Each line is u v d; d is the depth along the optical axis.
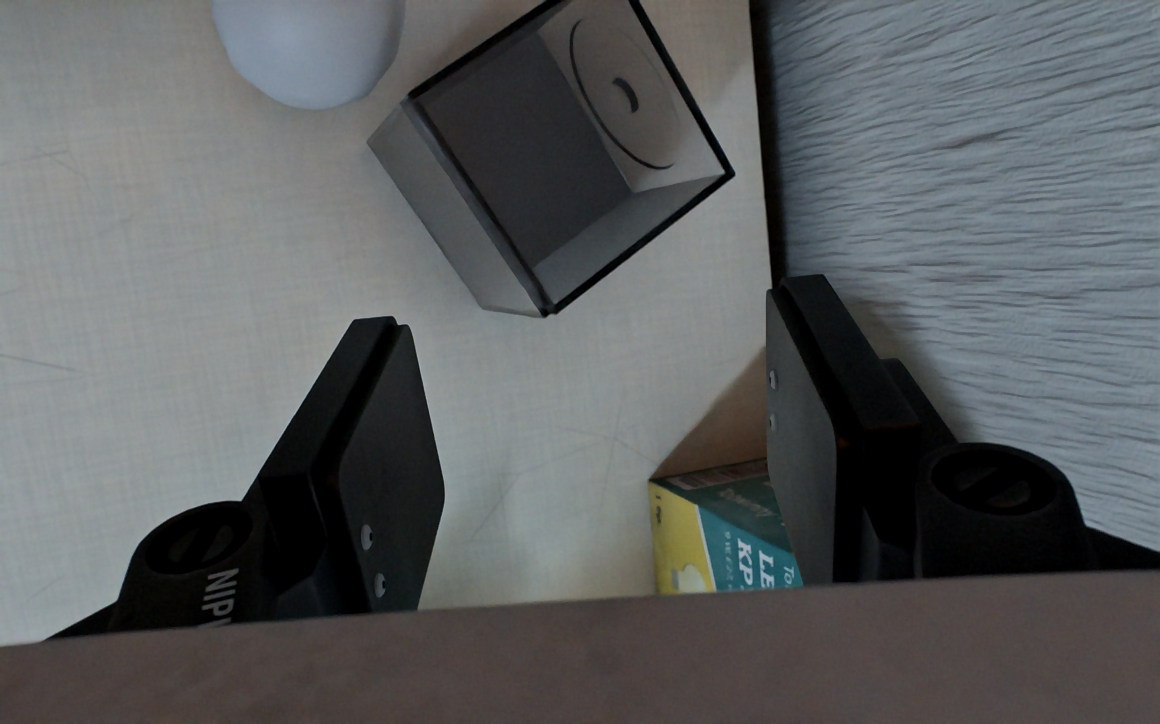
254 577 0.072
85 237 0.282
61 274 0.280
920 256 0.315
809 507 0.095
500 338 0.333
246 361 0.302
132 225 0.286
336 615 0.086
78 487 0.288
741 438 0.375
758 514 0.304
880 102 0.322
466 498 0.335
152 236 0.288
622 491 0.358
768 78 0.385
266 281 0.302
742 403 0.373
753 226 0.366
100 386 0.287
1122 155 0.238
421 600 0.333
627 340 0.352
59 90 0.275
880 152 0.326
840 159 0.348
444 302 0.324
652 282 0.353
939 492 0.071
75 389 0.285
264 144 0.297
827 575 0.089
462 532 0.336
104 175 0.282
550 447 0.345
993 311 0.288
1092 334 0.255
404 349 0.113
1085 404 0.261
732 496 0.327
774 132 0.387
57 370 0.283
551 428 0.344
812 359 0.092
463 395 0.330
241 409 0.303
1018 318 0.279
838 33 0.337
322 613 0.082
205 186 0.292
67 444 0.286
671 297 0.357
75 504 0.288
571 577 0.354
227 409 0.302
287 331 0.306
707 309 0.363
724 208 0.361
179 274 0.292
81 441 0.287
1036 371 0.276
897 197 0.322
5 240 0.274
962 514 0.069
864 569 0.081
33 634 0.288
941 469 0.076
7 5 0.268
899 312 0.330
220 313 0.298
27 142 0.273
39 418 0.282
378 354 0.107
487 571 0.341
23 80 0.271
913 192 0.314
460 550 0.336
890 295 0.334
